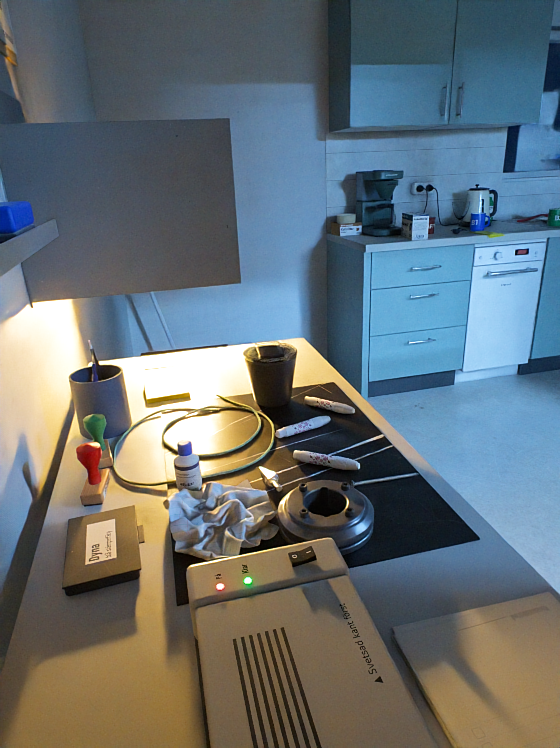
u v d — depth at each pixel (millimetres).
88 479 641
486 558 516
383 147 3056
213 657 343
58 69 1463
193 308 3137
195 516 586
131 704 389
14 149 710
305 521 528
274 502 613
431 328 2898
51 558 543
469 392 3050
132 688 401
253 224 3043
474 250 2799
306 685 322
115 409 778
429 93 2694
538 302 3023
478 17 2617
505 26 2665
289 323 3323
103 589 499
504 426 2642
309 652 344
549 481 2176
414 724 296
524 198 3397
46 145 717
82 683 407
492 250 2818
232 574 412
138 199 771
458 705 370
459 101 2747
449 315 2896
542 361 3262
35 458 704
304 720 301
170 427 807
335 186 3071
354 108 2631
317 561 422
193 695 393
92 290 802
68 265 780
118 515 585
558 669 393
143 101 2681
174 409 865
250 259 3113
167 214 788
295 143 2936
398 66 2609
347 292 2947
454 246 2750
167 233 798
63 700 394
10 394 632
